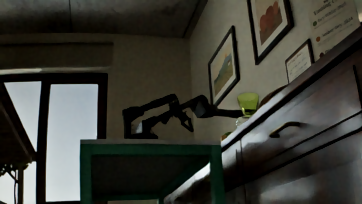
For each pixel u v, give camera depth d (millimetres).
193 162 1379
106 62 3252
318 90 724
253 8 2049
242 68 2292
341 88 650
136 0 2839
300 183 815
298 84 779
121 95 3289
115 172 1454
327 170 712
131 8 2949
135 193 2085
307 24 1524
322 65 685
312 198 770
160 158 1291
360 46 592
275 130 852
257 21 2008
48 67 3029
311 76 729
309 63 1521
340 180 673
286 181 887
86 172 1002
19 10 2605
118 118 3252
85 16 2943
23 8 2594
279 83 1829
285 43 1734
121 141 1054
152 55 3457
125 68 3336
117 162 1286
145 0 2859
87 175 1002
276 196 931
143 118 3341
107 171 1420
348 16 717
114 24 3167
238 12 2304
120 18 3082
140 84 3372
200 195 1628
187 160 1361
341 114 657
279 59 1809
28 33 3000
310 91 760
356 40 577
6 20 2693
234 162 1210
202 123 3226
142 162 1326
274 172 946
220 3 2651
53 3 2639
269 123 960
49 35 3081
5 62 2873
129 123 1936
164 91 3454
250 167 1085
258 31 2005
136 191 2012
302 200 810
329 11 765
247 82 2226
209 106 1454
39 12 2716
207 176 1400
